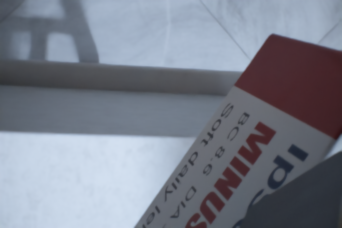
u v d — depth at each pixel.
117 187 0.320
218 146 0.124
